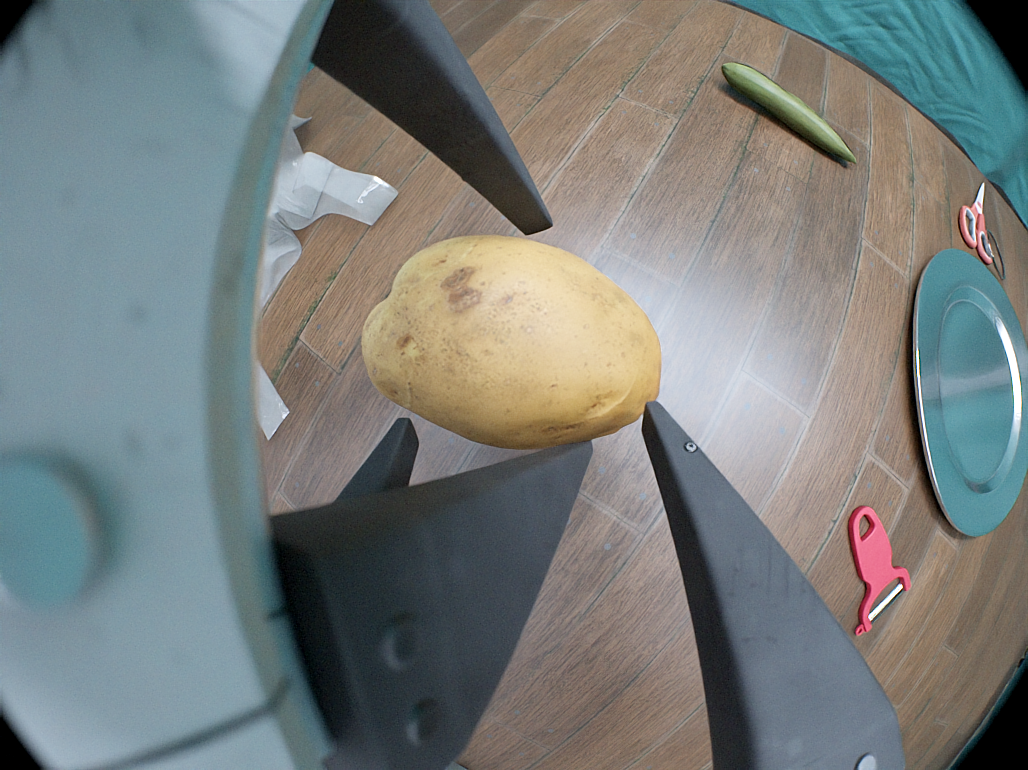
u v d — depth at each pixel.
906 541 0.168
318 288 0.338
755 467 0.222
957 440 0.159
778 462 0.218
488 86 0.338
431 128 0.073
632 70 0.301
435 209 0.319
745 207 0.252
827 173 0.234
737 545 0.056
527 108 0.319
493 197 0.105
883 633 0.155
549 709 0.222
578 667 0.226
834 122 0.236
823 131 0.215
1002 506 0.111
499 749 0.222
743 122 0.263
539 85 0.322
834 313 0.220
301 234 0.360
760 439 0.225
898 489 0.181
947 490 0.149
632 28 0.314
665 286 0.259
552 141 0.304
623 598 0.229
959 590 0.125
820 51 0.247
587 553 0.242
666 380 0.249
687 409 0.242
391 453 0.092
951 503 0.144
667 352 0.252
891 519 0.178
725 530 0.059
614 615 0.228
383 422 0.295
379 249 0.327
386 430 0.293
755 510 0.217
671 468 0.076
